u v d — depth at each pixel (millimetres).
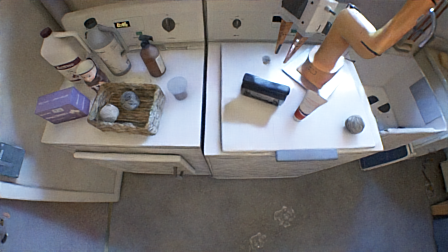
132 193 1384
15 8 501
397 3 648
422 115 785
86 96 688
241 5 659
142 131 557
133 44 786
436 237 1030
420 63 889
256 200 1341
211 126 617
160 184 1411
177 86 688
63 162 839
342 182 1359
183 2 654
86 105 646
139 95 670
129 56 766
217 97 663
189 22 715
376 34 350
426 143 871
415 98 833
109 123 540
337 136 565
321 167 899
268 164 757
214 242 1228
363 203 1275
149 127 550
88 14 666
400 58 836
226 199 1353
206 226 1277
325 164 804
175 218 1304
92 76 598
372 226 1191
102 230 1262
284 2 343
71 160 900
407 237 1107
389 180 1330
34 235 1210
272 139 569
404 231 1134
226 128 589
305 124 586
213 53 752
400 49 818
